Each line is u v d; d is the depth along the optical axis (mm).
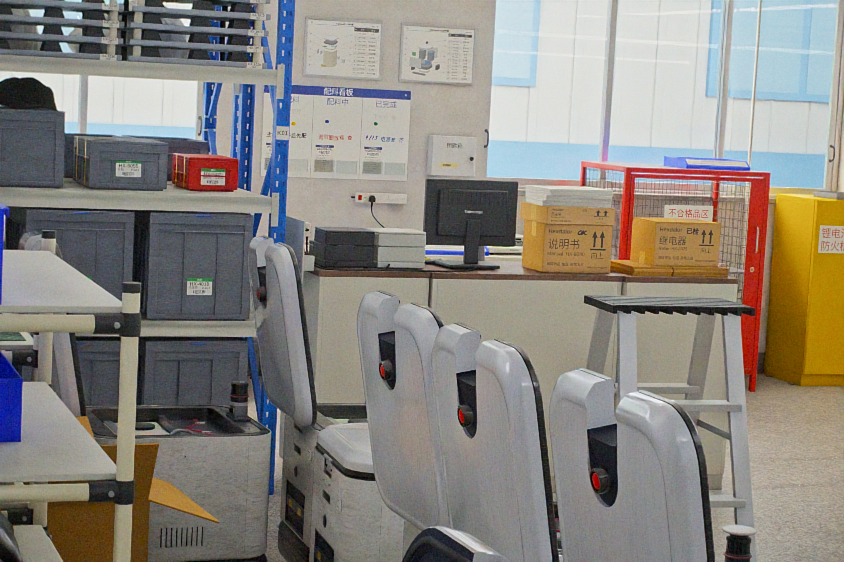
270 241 5947
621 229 10038
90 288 3127
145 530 4850
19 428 3139
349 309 7127
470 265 7396
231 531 5642
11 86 6898
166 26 6842
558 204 7450
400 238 7243
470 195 7418
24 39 6839
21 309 2859
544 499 3675
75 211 6794
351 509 5110
